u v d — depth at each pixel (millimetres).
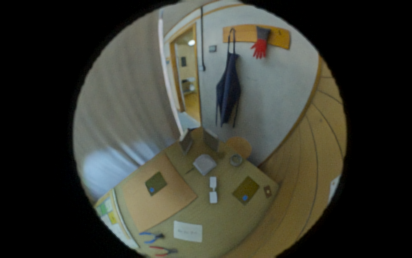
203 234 174
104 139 172
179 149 460
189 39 1384
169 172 360
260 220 192
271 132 719
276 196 246
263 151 919
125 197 215
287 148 488
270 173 537
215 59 692
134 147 344
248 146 827
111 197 159
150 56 172
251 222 195
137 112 274
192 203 273
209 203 275
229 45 437
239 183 330
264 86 540
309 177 121
